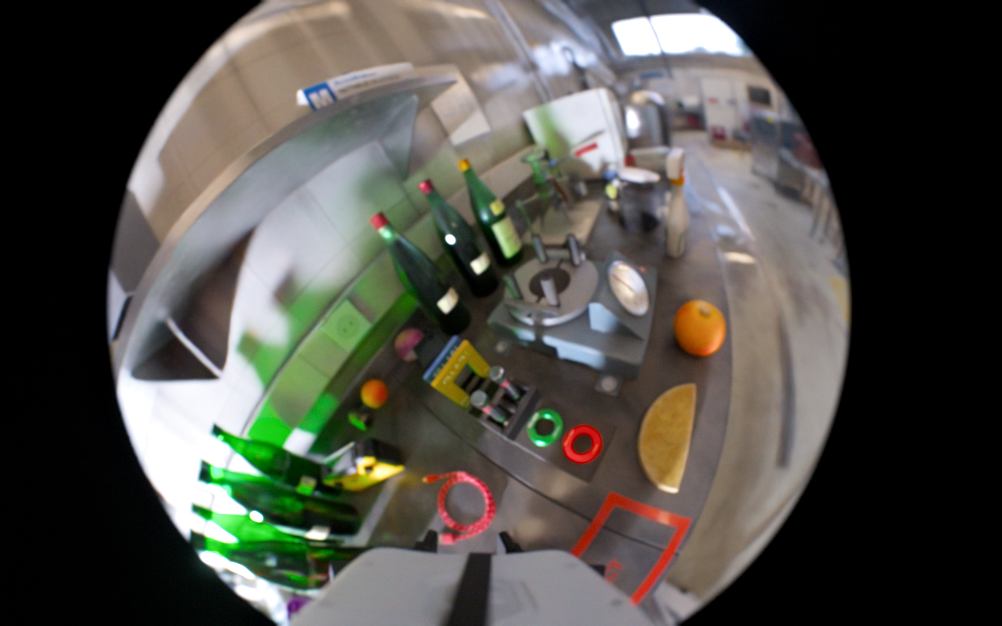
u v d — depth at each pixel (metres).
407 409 0.411
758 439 0.293
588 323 0.299
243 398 0.261
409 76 0.245
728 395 0.146
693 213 0.382
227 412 0.223
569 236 0.325
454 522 0.214
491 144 0.655
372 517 0.247
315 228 0.356
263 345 0.303
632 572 0.074
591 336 0.282
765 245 0.709
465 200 0.568
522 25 0.583
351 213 0.407
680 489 0.119
